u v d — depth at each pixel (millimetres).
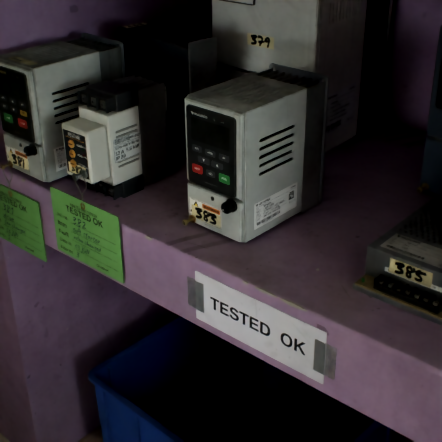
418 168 984
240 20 993
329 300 710
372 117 1108
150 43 978
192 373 1402
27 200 973
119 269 882
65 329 1230
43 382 1229
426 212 785
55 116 930
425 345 646
